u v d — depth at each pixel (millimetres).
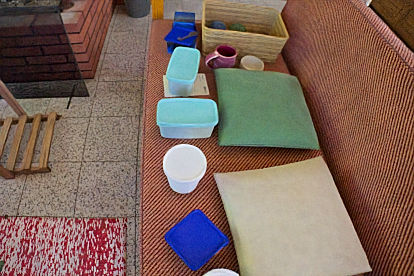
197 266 553
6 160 1173
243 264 575
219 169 797
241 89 858
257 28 1231
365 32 741
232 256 647
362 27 753
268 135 787
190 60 948
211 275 511
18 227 993
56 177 1159
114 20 1976
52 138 1281
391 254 605
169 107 805
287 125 793
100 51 1690
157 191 735
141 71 1637
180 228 605
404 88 609
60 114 1377
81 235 1017
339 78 861
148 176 762
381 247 637
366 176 720
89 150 1267
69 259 951
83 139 1300
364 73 747
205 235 601
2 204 1043
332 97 896
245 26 1229
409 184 580
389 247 613
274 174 691
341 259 565
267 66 1117
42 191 1108
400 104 620
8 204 1048
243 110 803
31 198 1081
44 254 947
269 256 556
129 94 1512
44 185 1127
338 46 864
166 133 816
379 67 689
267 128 787
